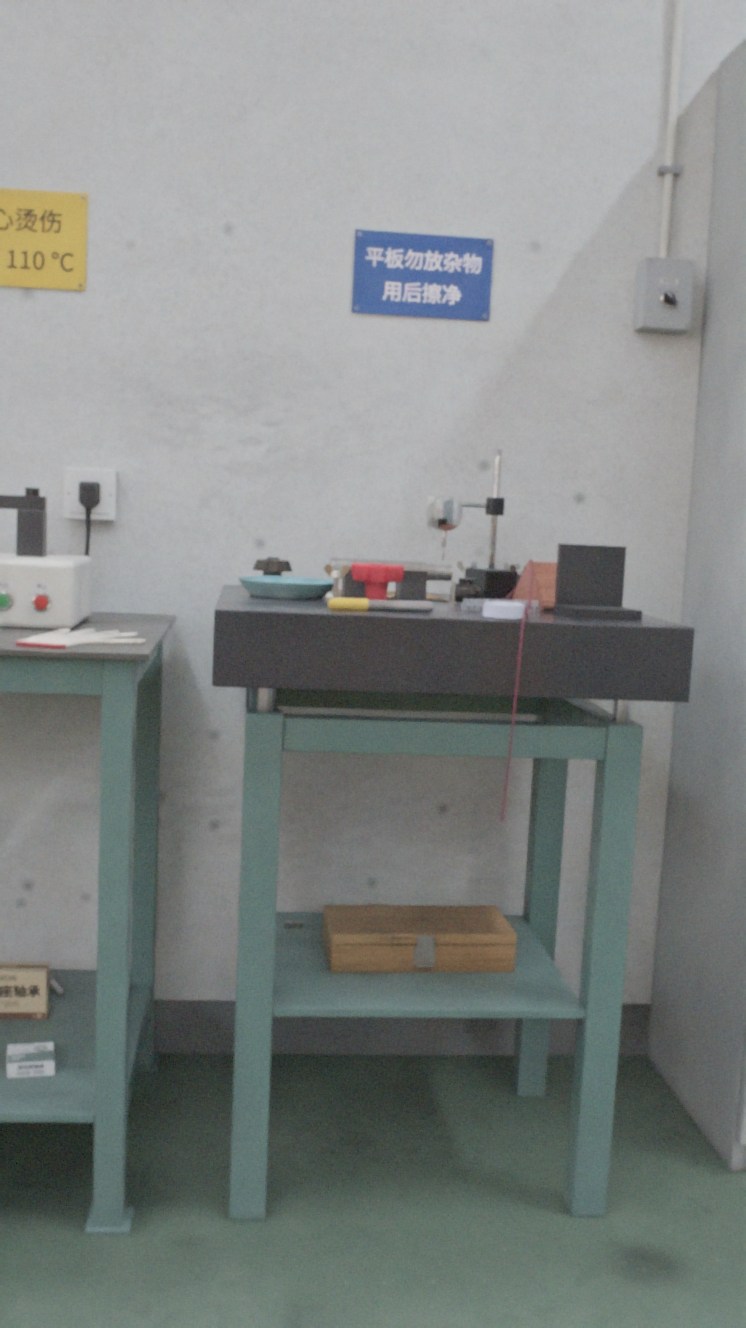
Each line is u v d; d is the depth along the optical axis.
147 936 2.173
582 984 1.780
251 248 2.116
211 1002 2.265
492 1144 1.990
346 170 2.115
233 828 2.235
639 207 2.168
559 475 2.212
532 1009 1.749
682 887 2.200
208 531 2.167
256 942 1.692
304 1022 2.286
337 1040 2.297
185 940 2.252
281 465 2.165
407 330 2.157
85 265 2.090
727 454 2.062
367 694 2.056
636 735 1.707
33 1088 1.745
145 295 2.109
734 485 2.027
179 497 2.155
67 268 2.087
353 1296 1.579
